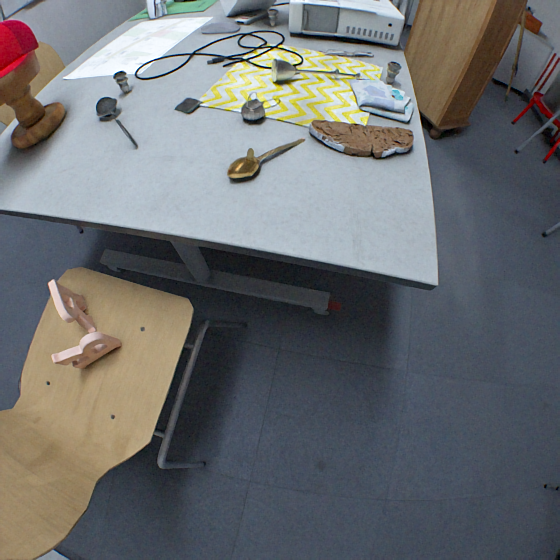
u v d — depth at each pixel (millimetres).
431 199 382
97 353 537
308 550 741
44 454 385
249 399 958
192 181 391
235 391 968
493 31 781
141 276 1136
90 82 537
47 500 281
